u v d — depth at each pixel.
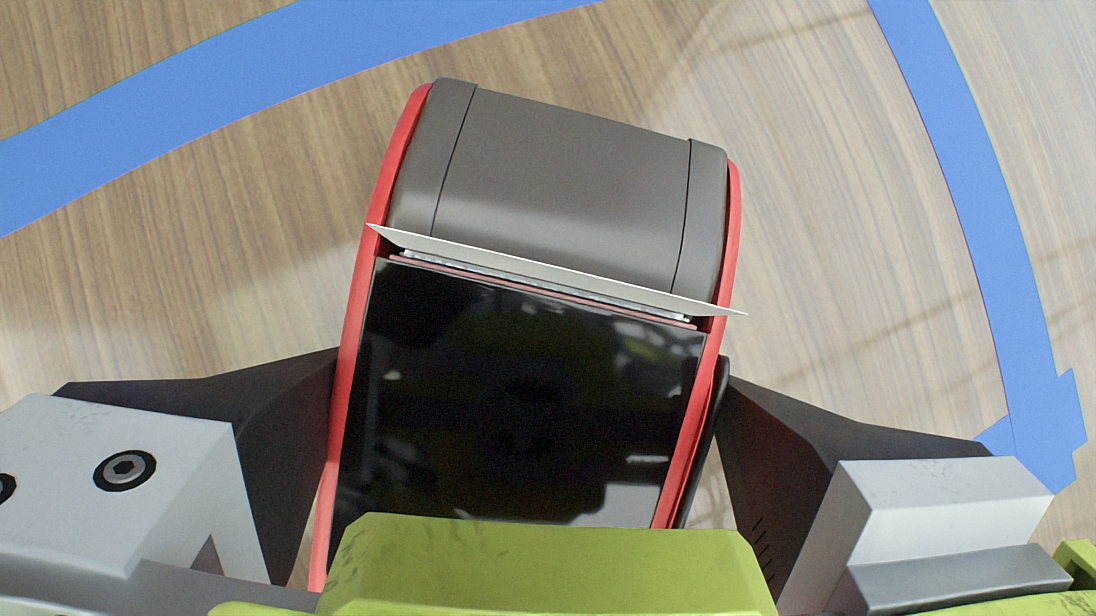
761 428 0.103
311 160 0.148
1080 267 0.171
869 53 0.165
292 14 0.149
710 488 0.155
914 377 0.162
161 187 0.144
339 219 0.148
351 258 0.148
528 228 0.108
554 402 0.112
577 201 0.110
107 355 0.141
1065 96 0.174
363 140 0.150
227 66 0.146
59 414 0.065
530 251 0.109
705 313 0.097
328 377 0.112
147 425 0.067
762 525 0.098
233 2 0.147
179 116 0.145
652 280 0.110
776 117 0.160
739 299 0.157
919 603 0.063
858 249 0.161
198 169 0.145
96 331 0.141
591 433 0.113
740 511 0.108
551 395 0.112
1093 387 0.170
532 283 0.108
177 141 0.145
